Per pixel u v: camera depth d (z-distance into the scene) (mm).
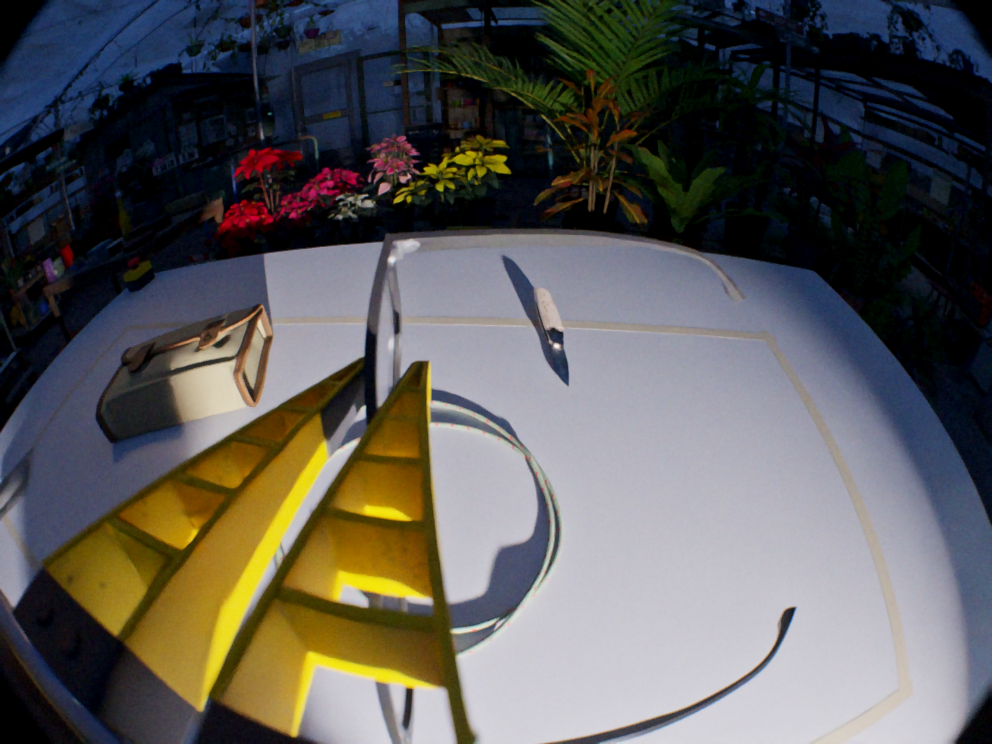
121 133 3258
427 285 596
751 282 617
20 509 205
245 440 64
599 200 1314
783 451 327
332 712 170
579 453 344
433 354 460
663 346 465
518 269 632
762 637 194
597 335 484
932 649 108
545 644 217
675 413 377
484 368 438
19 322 2440
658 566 255
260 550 53
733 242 1421
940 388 1427
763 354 450
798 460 316
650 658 201
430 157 3866
